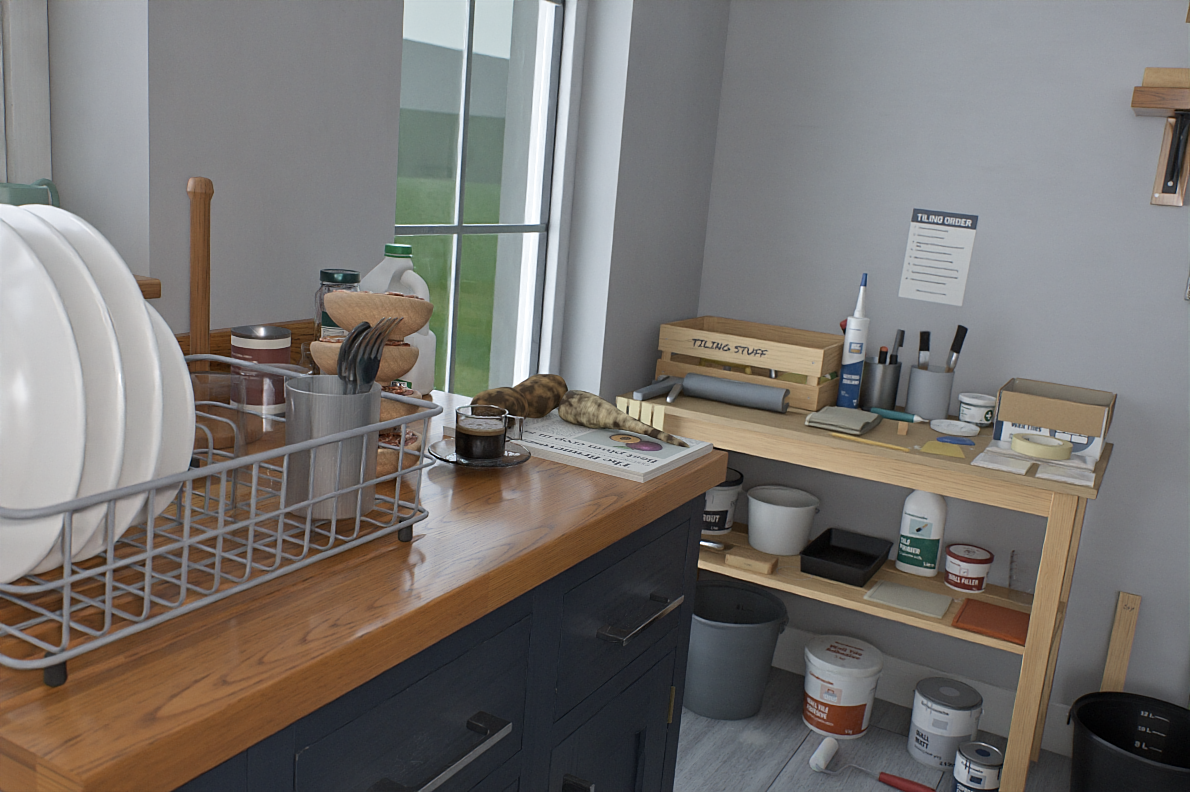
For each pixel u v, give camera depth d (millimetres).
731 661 2488
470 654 965
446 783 967
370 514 1042
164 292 1323
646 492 1190
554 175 2317
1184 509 2325
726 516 2623
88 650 681
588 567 1146
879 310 2584
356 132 1571
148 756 621
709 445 1381
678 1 2404
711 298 2793
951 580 2401
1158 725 2233
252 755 736
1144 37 2232
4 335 695
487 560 948
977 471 2045
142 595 766
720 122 2710
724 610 2721
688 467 1306
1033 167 2371
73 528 740
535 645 1071
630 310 2466
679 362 2524
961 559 2371
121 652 726
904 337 2564
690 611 1446
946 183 2466
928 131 2468
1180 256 2258
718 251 2764
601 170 2316
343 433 853
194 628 776
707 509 2607
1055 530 2011
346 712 820
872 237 2566
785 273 2685
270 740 749
